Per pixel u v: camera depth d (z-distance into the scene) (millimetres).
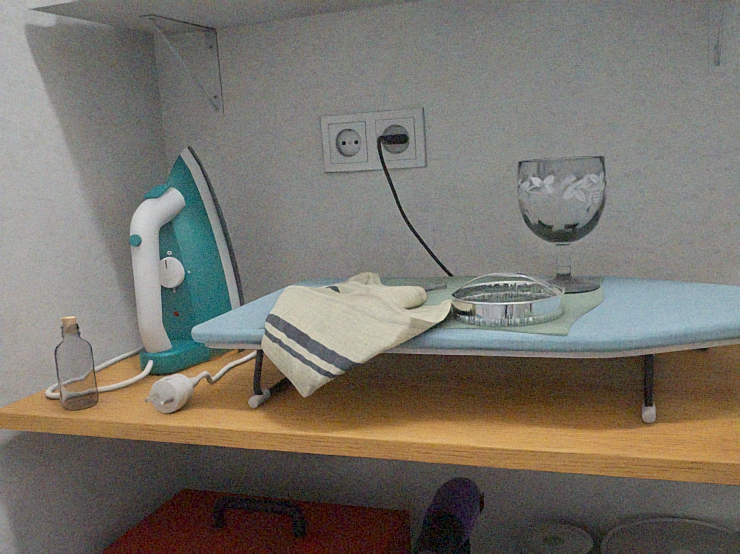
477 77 1024
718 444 634
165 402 787
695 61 934
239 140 1158
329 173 1119
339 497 1212
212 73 1150
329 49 1086
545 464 651
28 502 933
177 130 1191
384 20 1052
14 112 916
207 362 1003
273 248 1172
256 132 1146
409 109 1054
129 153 1119
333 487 1213
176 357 957
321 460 1211
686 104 946
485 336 686
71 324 834
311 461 1218
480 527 1141
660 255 988
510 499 1117
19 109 923
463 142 1046
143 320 937
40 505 951
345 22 1071
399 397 811
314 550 963
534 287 786
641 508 1055
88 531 1032
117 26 1095
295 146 1130
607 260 1011
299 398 830
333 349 711
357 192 1110
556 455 646
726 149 940
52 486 971
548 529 1047
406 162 1068
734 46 917
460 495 961
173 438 777
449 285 931
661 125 959
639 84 959
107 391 902
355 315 731
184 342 993
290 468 1233
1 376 895
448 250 1081
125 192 1111
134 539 1021
